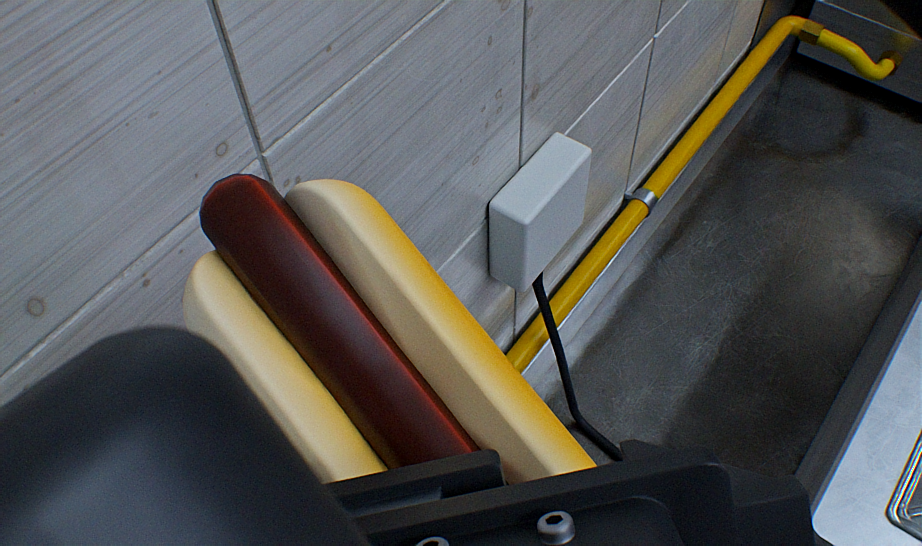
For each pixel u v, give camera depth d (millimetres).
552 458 202
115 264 311
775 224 959
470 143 509
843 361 853
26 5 233
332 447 209
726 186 995
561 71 569
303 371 217
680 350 866
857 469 513
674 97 836
